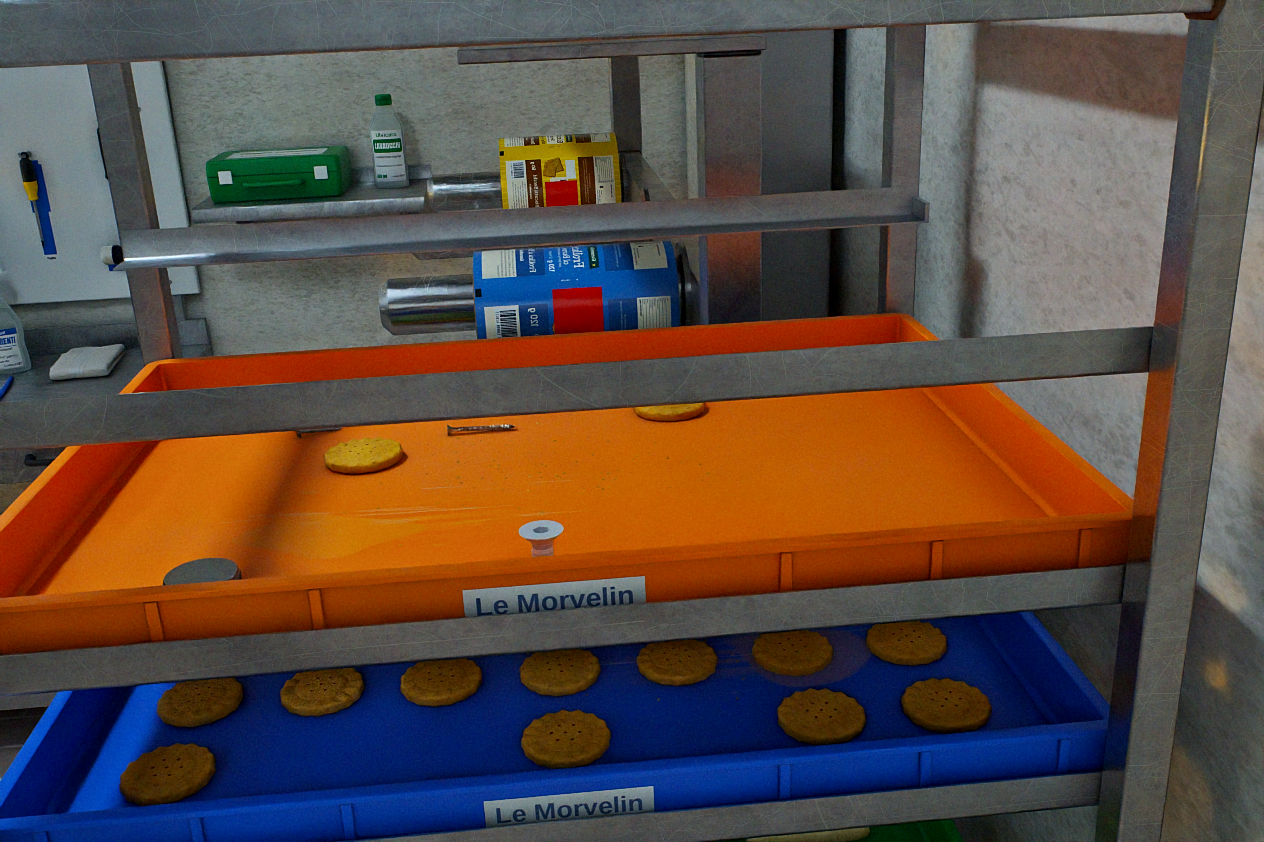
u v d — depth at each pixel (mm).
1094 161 762
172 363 937
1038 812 928
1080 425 809
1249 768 636
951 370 562
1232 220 523
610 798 639
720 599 593
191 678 582
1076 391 811
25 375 2542
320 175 2437
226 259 906
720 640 828
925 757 645
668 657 796
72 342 2683
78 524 748
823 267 1393
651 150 2677
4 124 2504
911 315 995
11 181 2544
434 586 587
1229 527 639
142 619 579
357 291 2726
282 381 950
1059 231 820
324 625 586
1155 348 561
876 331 981
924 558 607
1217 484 648
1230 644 646
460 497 765
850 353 555
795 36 1301
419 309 1230
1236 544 634
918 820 651
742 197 947
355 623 590
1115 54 726
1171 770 719
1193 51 513
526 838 632
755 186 1052
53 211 2573
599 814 642
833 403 903
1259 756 627
